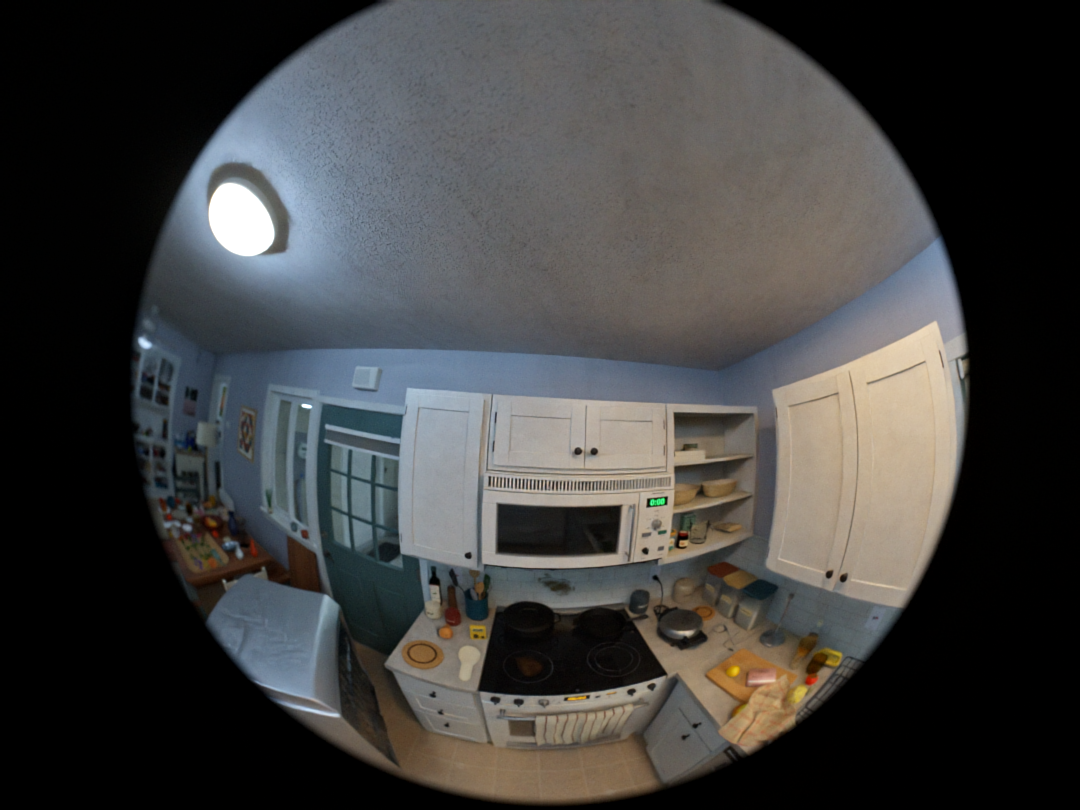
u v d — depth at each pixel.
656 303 0.765
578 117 0.220
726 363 1.236
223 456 0.809
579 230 0.495
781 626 0.324
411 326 1.003
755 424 0.989
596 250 0.558
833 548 0.227
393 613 0.847
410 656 0.411
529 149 0.290
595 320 0.928
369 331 1.030
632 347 1.157
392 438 1.124
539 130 0.250
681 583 0.948
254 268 0.346
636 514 0.783
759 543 0.756
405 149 0.244
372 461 1.118
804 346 0.683
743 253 0.443
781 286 0.502
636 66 0.104
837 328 0.474
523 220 0.471
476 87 0.153
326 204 0.294
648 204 0.390
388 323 0.960
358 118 0.133
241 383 1.068
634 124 0.217
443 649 0.527
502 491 0.786
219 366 1.038
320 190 0.247
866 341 0.323
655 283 0.659
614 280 0.674
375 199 0.341
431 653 0.473
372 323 0.947
